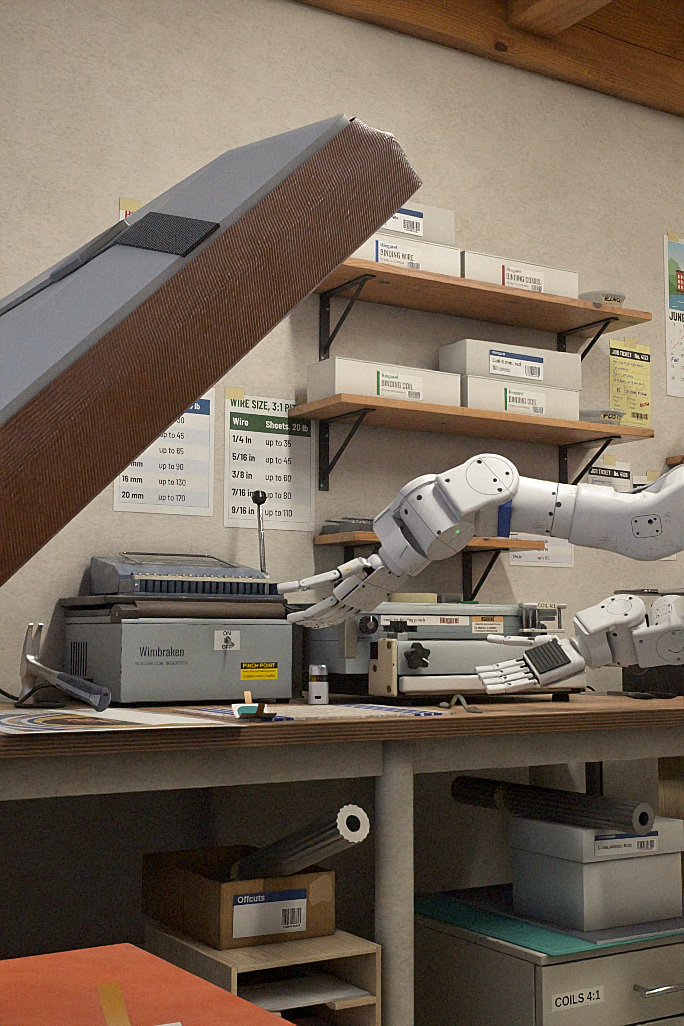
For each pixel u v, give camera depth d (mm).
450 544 1753
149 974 662
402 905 1933
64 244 2487
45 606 2407
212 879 2091
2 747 1590
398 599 2548
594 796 2196
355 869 2713
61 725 1728
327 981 1962
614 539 1723
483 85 3082
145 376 346
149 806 2482
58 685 2127
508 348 2856
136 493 2521
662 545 1697
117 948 716
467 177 3032
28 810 2358
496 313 2946
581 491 1736
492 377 2827
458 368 2821
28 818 2357
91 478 336
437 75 3010
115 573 2330
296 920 1935
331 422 2754
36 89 2483
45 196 2475
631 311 2973
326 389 2619
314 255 381
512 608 2478
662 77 3329
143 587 2336
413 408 2622
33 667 2225
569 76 3193
